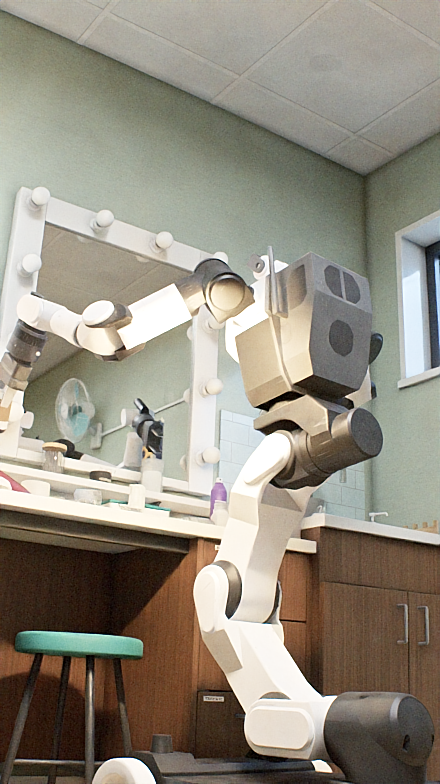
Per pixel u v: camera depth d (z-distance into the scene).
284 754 1.666
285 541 2.004
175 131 3.303
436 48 3.073
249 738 1.738
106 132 3.108
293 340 1.937
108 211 2.863
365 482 3.422
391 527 2.661
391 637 2.552
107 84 3.167
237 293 1.930
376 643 2.512
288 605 2.422
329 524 2.517
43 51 3.034
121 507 2.433
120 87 3.200
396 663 2.539
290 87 3.337
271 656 1.872
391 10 2.907
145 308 1.957
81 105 3.072
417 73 3.214
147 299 1.976
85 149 3.034
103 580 2.631
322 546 2.508
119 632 2.538
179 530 2.253
